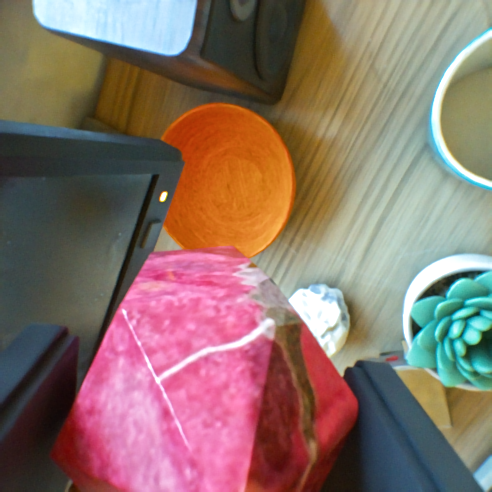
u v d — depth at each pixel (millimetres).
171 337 54
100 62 397
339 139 322
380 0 294
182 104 363
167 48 193
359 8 300
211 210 358
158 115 374
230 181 353
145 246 162
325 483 75
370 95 308
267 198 340
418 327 280
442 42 286
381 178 317
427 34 288
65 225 118
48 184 105
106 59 402
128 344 54
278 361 54
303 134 331
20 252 108
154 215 159
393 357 326
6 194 95
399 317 333
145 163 136
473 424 329
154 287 66
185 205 352
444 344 240
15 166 92
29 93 346
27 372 53
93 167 115
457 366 243
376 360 331
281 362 54
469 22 279
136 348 53
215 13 193
